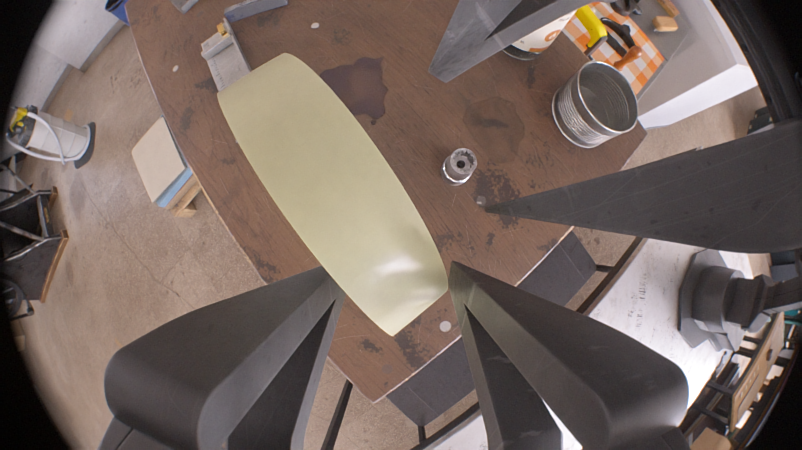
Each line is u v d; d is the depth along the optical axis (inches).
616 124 11.38
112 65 52.10
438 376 39.30
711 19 17.93
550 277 41.03
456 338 11.19
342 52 12.08
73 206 48.31
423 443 14.92
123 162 49.99
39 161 48.52
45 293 44.03
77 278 46.70
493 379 2.55
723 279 12.46
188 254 49.02
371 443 47.02
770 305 7.51
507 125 12.00
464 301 3.31
